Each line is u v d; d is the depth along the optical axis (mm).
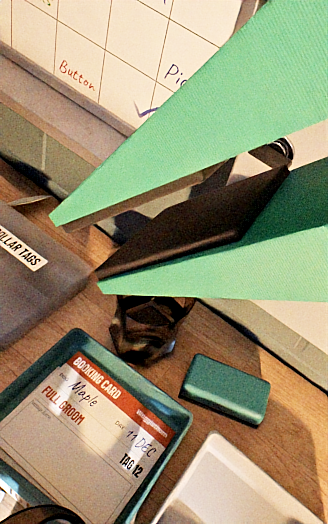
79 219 65
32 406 401
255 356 536
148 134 52
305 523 404
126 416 423
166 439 420
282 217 56
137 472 391
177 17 398
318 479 451
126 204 60
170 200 523
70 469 375
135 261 65
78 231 585
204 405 462
